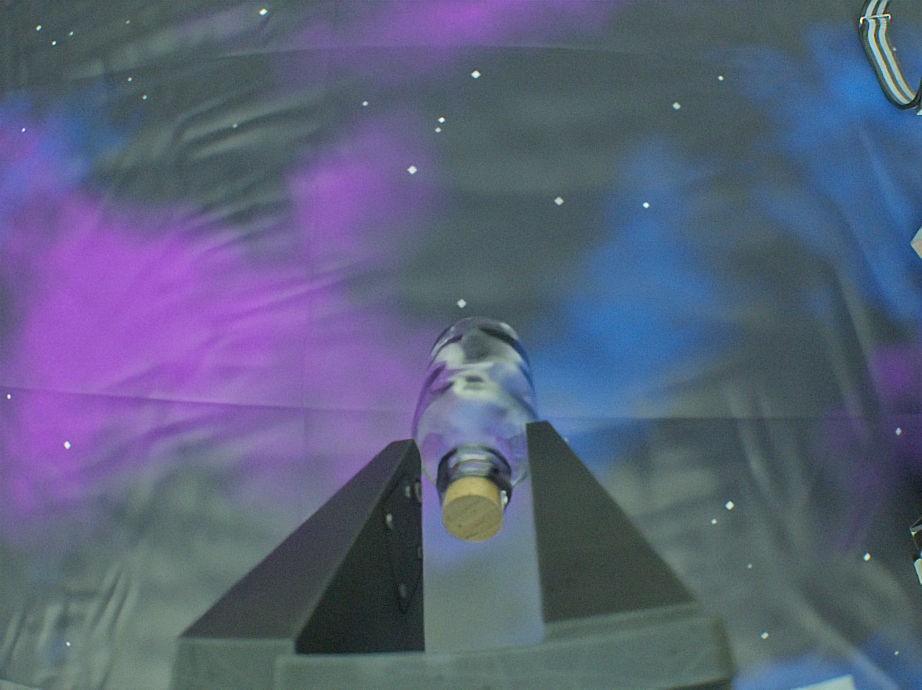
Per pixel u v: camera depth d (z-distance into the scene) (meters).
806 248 0.321
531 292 0.324
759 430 0.316
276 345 0.326
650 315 0.321
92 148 0.338
